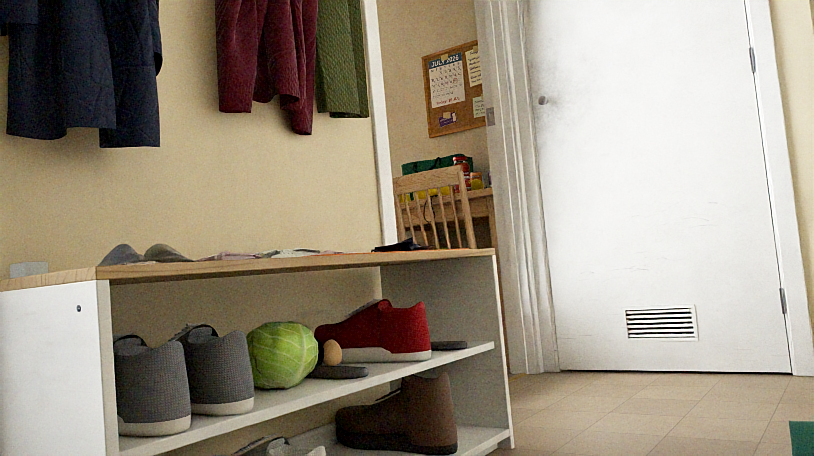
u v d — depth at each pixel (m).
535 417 1.763
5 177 0.994
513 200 2.496
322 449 1.025
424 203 2.876
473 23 3.421
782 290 2.016
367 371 1.150
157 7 1.226
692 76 2.176
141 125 1.072
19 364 0.834
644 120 2.266
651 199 2.251
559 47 2.445
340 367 1.183
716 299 2.132
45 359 0.796
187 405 0.833
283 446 1.082
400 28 3.693
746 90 2.083
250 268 0.915
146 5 1.075
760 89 2.047
